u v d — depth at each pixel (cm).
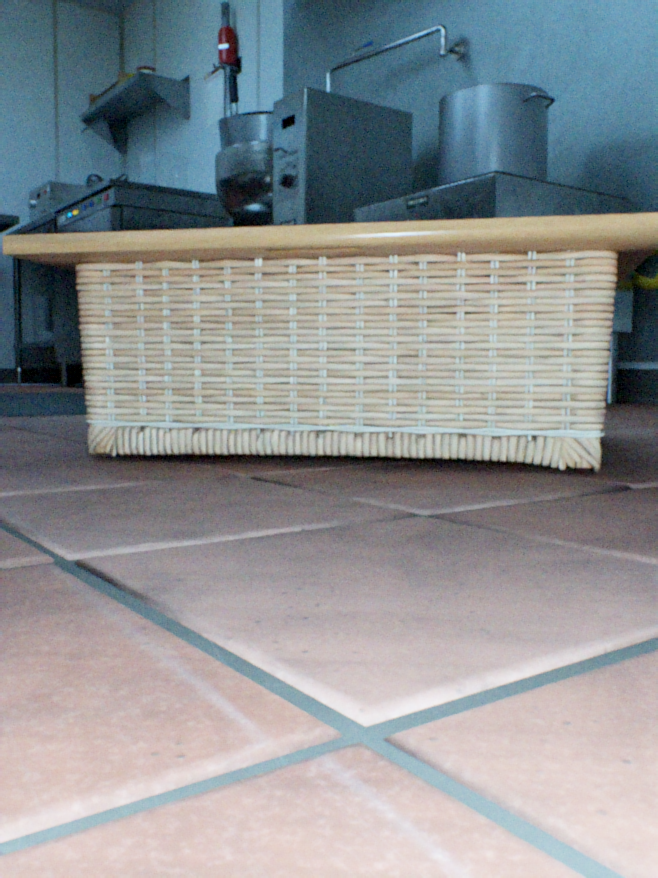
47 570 33.5
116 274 72.9
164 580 31.7
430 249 63.8
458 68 292.7
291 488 57.2
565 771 16.7
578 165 253.0
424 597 29.5
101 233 66.2
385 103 325.7
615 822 14.8
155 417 73.3
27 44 503.7
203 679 21.6
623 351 242.7
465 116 222.2
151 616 27.9
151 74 448.6
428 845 13.9
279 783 16.0
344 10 344.8
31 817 14.9
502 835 14.2
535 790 16.0
